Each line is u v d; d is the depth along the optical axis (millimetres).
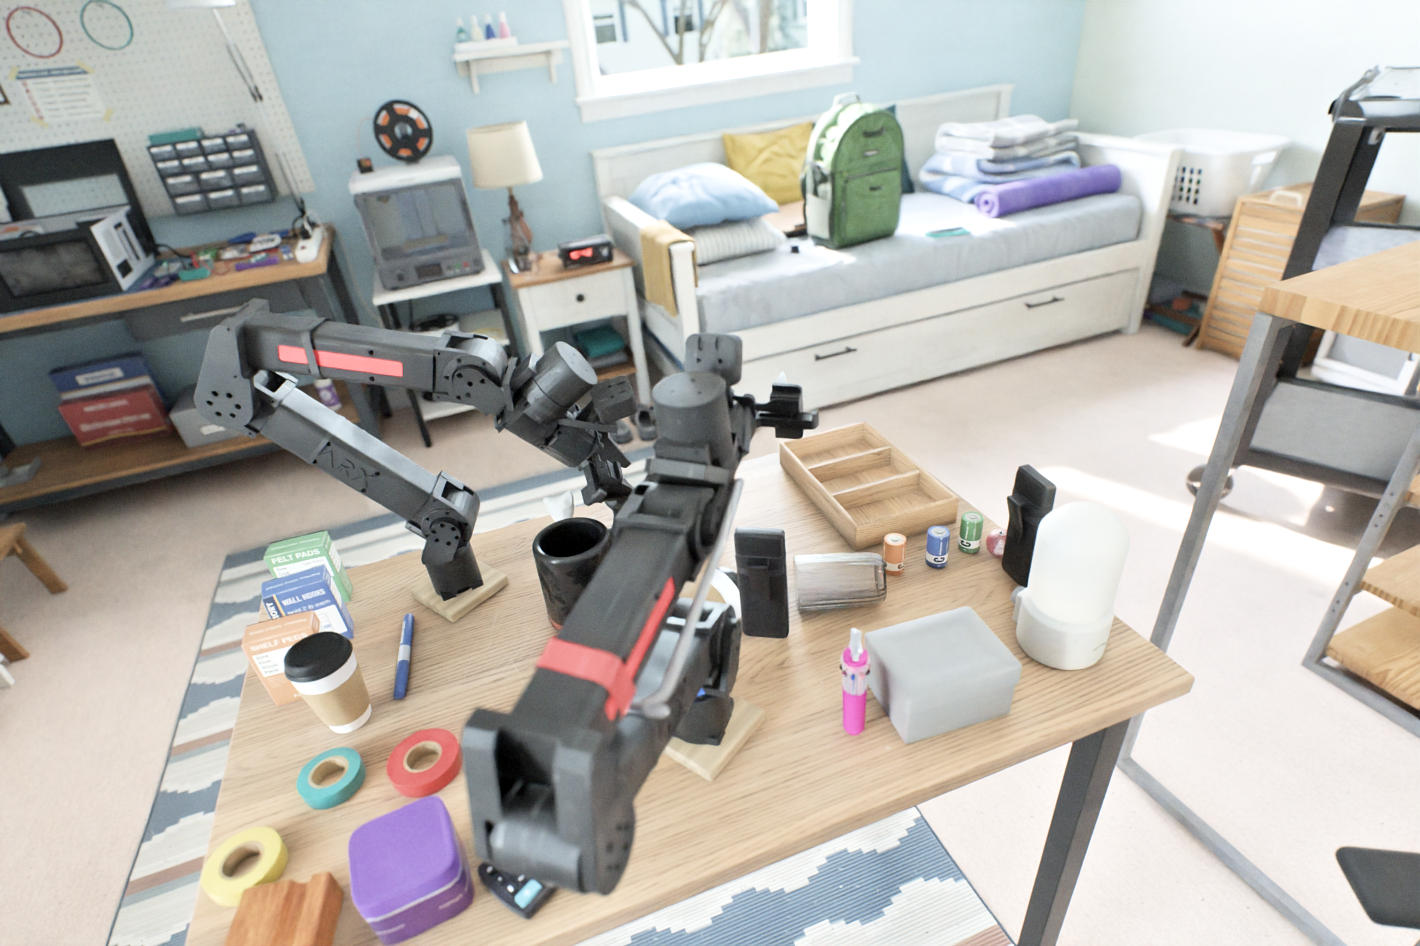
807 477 1068
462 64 2793
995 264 2846
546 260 2932
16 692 2011
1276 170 2930
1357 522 2042
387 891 576
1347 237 2008
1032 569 755
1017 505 814
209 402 773
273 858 659
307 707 833
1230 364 2892
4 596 2404
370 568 1046
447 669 861
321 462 835
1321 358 2683
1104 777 856
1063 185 2922
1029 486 811
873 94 3390
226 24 2528
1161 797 1408
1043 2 3445
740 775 703
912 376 2938
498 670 852
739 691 790
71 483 2566
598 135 3088
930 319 2834
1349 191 2074
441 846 604
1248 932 1220
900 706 702
